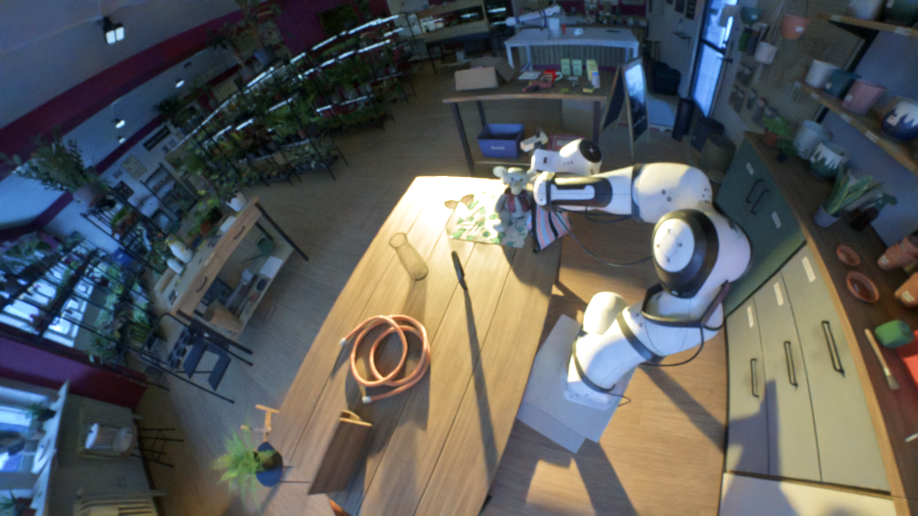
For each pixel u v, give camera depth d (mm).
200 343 1542
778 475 460
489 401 728
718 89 1831
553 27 2764
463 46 6438
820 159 643
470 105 3864
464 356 832
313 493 496
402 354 865
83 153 2130
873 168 466
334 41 3937
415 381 799
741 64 1295
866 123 383
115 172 3655
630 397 1201
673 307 328
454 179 1402
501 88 1783
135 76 1415
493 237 1099
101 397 1432
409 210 1331
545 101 3467
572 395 774
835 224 553
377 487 611
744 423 740
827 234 548
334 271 2306
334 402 810
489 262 1031
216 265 1594
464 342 862
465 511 537
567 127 2745
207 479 1227
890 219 409
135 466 1182
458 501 559
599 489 956
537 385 831
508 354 804
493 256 1044
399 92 4508
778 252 772
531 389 828
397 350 893
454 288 996
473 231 1143
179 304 1295
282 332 2018
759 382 736
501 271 995
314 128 2880
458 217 1217
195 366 1414
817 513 285
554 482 1041
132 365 2296
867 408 272
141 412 1727
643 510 819
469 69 1941
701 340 289
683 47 2548
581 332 554
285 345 1926
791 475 414
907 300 299
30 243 1299
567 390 766
